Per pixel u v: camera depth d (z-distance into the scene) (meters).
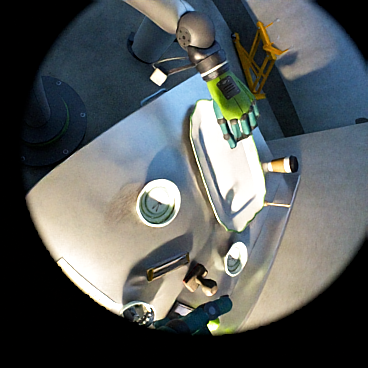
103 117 1.047
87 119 0.982
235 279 0.460
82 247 0.243
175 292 0.335
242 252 0.475
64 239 0.228
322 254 0.400
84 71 0.992
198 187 0.419
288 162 0.580
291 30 1.806
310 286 0.351
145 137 0.346
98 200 0.273
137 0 0.264
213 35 0.272
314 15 1.546
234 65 2.128
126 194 0.306
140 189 0.325
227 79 0.305
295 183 0.650
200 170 0.404
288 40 1.900
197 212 0.406
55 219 0.225
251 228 0.538
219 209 0.435
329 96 2.027
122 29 1.192
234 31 2.194
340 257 0.360
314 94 2.130
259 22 1.810
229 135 0.333
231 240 0.470
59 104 0.778
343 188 0.516
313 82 2.044
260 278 0.434
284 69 2.159
